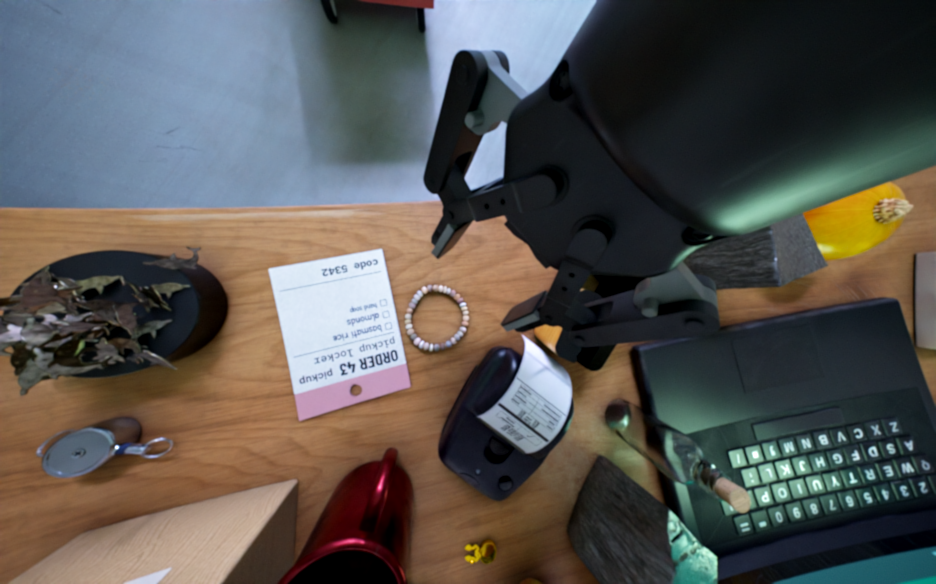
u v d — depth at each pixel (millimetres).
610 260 92
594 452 270
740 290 306
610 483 242
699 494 268
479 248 258
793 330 294
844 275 327
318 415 228
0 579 200
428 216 251
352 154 950
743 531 271
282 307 225
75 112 837
